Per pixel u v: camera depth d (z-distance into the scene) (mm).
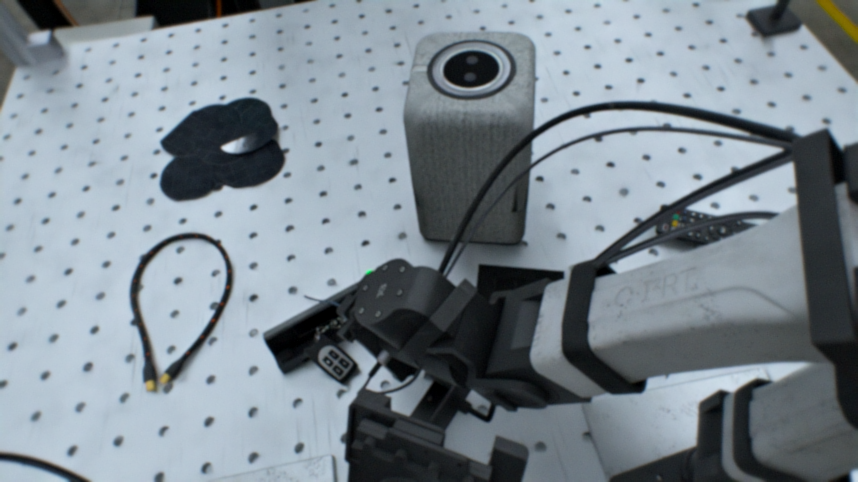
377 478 314
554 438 576
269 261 731
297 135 854
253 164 824
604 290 313
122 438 630
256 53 973
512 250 705
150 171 840
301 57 955
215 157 835
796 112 784
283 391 631
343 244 734
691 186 733
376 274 410
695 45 878
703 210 711
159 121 899
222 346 670
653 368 305
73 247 774
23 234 795
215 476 588
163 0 2255
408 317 373
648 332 276
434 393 527
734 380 580
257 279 717
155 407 636
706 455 427
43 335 702
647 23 918
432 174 601
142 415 632
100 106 933
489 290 647
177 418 626
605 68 870
